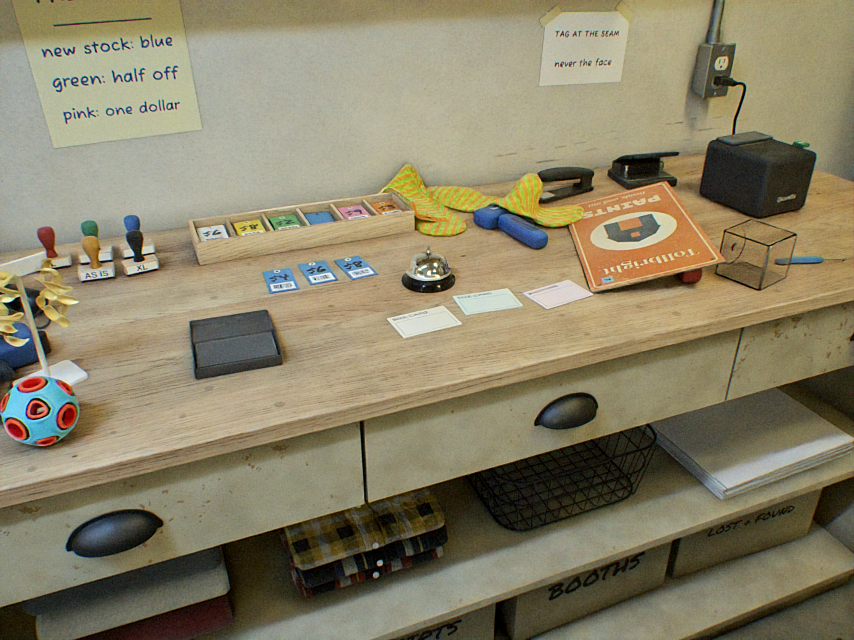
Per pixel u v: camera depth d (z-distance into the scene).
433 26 1.376
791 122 1.831
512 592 1.253
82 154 1.245
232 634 1.172
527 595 1.457
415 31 1.367
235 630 1.178
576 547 1.330
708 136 1.749
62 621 1.057
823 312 1.174
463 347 0.994
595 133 1.622
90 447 0.811
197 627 1.138
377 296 1.123
